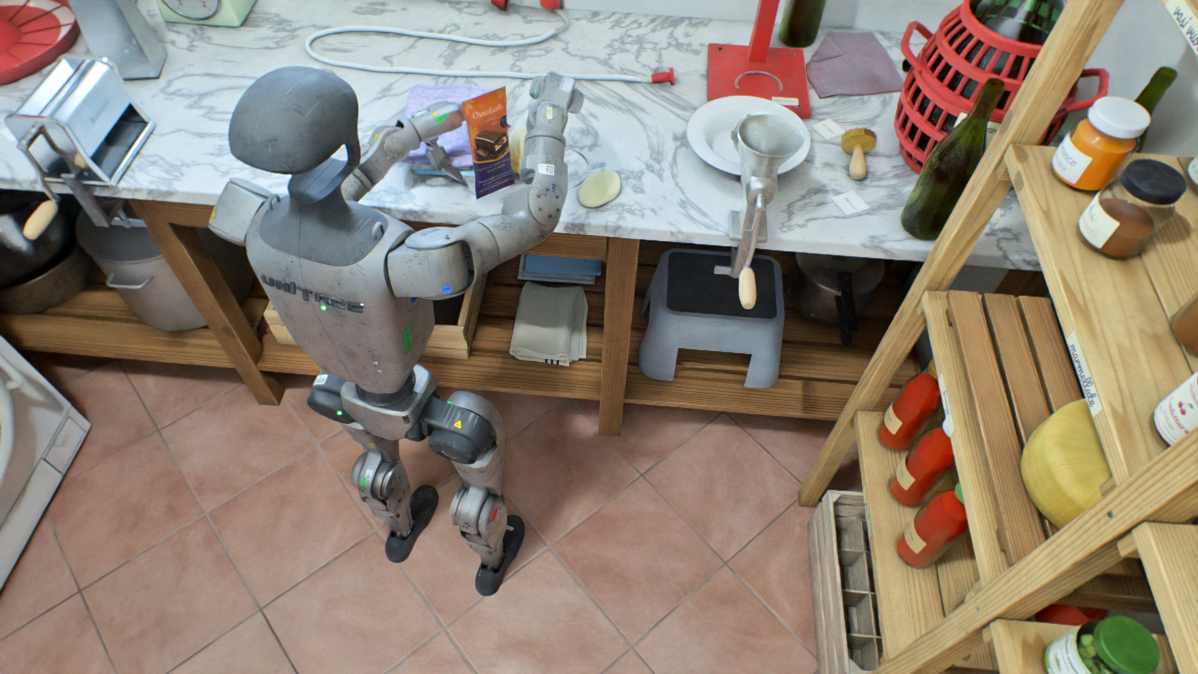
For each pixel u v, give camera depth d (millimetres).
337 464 1985
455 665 1700
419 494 1913
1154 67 1221
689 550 1868
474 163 1258
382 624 1749
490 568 1774
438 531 1883
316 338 1049
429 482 1960
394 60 1554
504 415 2082
